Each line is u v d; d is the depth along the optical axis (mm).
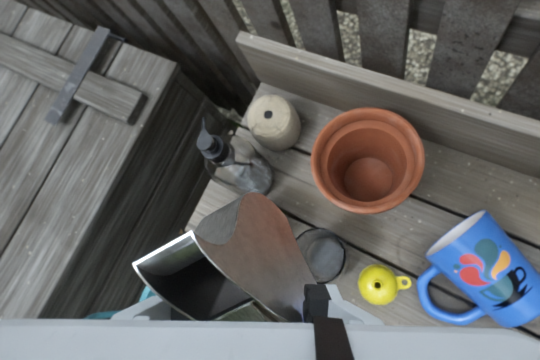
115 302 834
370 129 477
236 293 185
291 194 575
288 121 531
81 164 681
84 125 701
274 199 581
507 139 430
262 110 542
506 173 504
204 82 1280
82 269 702
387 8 492
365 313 150
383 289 482
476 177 512
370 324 141
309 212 561
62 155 697
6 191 711
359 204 452
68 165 688
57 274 638
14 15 822
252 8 654
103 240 721
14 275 660
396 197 441
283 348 112
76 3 1146
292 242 223
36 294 639
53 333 113
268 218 205
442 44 509
